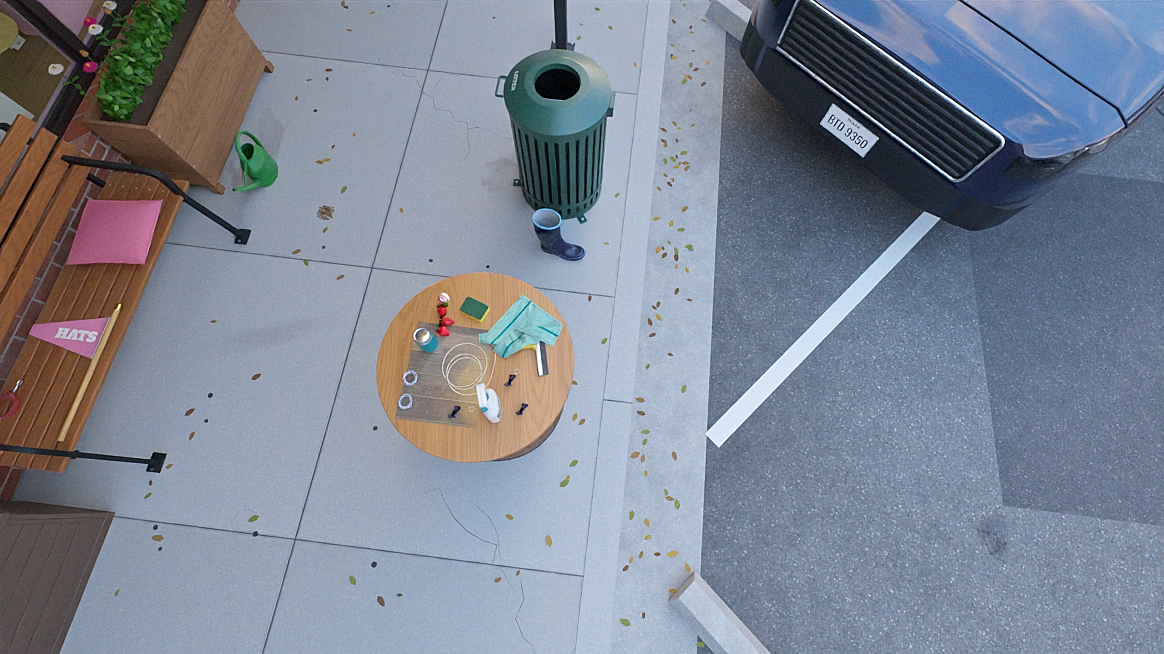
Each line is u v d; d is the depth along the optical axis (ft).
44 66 9.317
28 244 8.198
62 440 7.252
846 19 7.807
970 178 7.982
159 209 8.351
